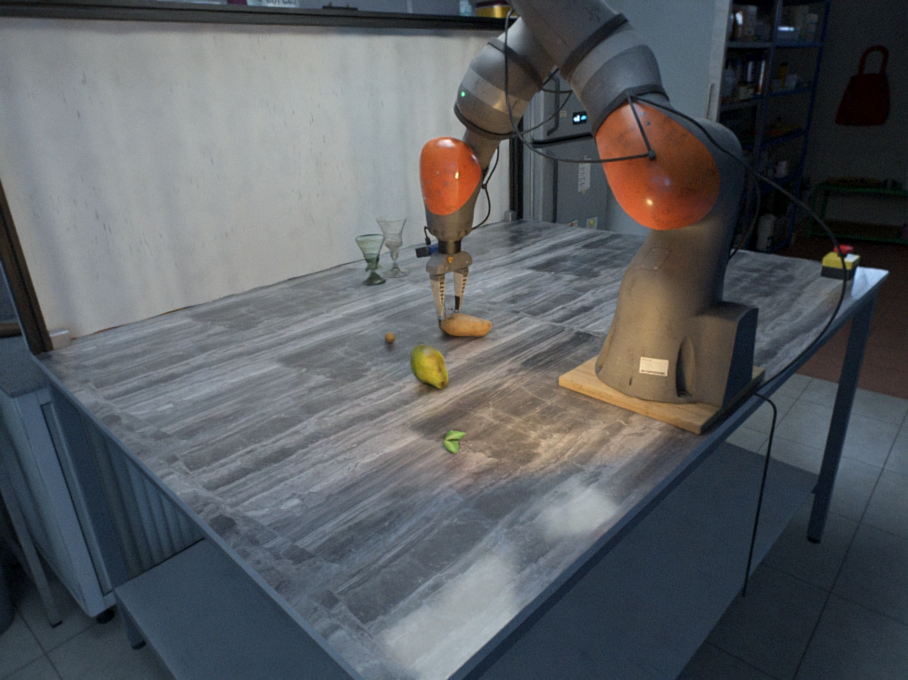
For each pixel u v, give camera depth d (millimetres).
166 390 1214
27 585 2009
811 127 5661
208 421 1093
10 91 1300
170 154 1552
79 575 1698
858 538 2042
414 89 2052
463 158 1239
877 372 3118
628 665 1379
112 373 1299
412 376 1224
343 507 854
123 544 1782
